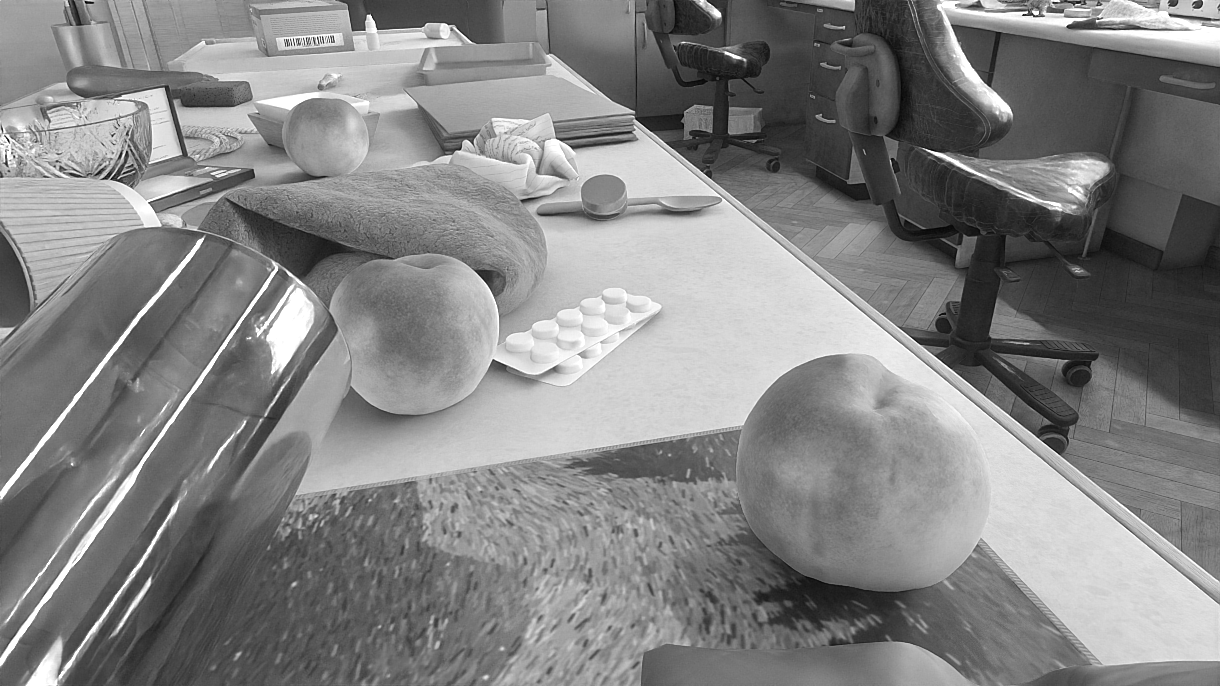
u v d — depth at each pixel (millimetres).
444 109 926
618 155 835
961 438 249
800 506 249
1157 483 1689
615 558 297
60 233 436
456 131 821
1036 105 2535
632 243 600
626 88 4540
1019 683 244
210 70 1521
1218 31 1906
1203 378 2067
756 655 231
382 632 268
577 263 566
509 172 681
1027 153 2608
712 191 713
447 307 356
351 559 300
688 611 273
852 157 3357
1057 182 1721
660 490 333
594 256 578
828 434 247
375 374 355
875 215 3286
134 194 507
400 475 349
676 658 234
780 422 259
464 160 676
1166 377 2076
